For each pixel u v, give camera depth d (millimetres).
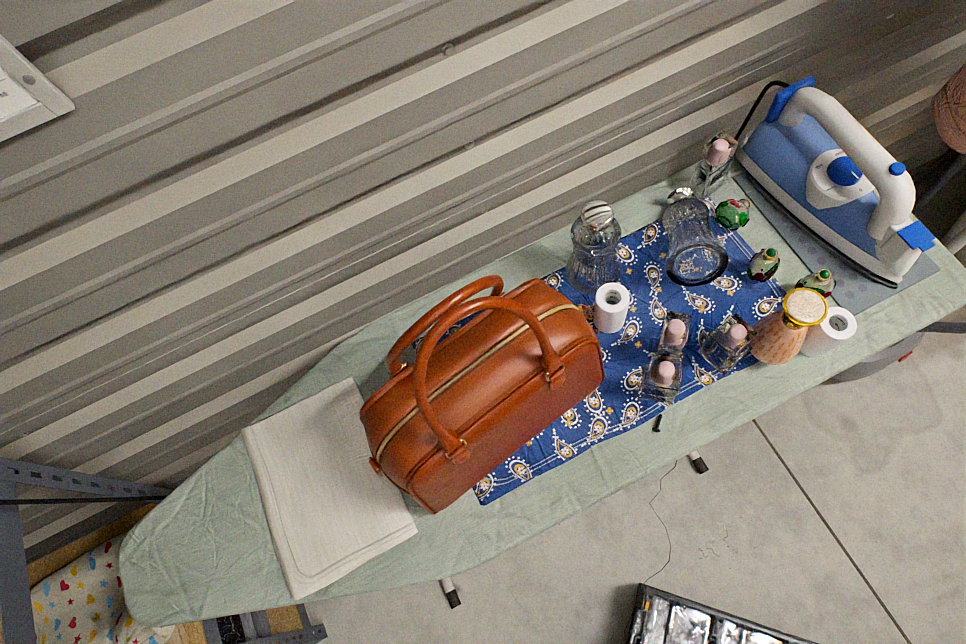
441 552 728
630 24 687
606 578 1478
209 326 802
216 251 689
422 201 786
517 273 865
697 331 799
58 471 888
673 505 1526
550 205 944
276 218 688
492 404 602
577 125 802
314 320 911
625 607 1449
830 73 999
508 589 1492
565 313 642
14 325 640
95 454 945
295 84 552
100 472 1001
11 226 541
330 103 611
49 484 859
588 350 642
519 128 778
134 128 514
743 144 855
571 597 1470
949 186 1789
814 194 785
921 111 1332
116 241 610
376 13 529
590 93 786
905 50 1053
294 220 705
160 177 592
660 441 751
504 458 729
